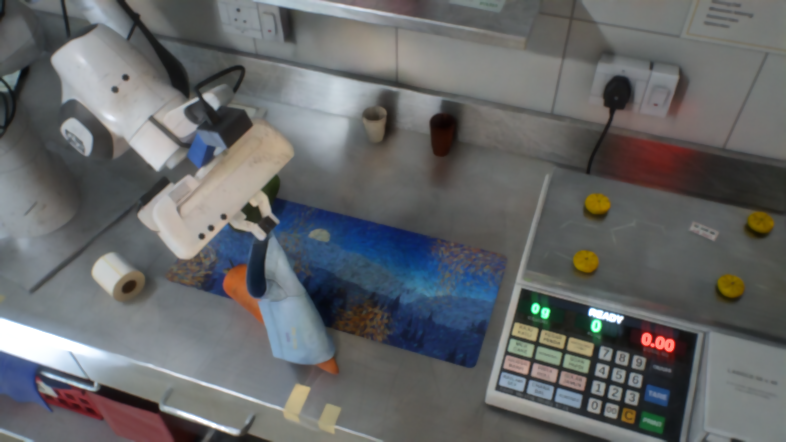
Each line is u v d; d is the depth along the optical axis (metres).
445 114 1.322
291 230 1.228
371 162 1.345
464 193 1.288
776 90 1.104
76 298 1.138
